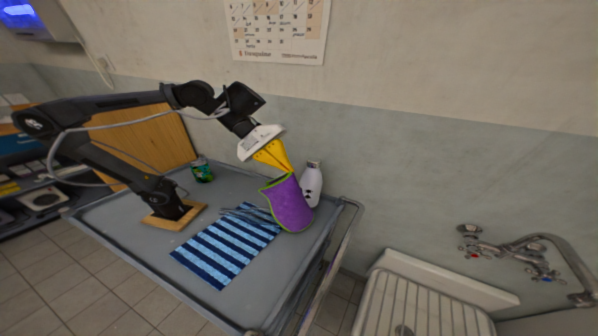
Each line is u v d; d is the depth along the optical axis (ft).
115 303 3.468
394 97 1.581
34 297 3.500
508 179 1.595
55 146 1.188
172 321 3.270
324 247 2.897
